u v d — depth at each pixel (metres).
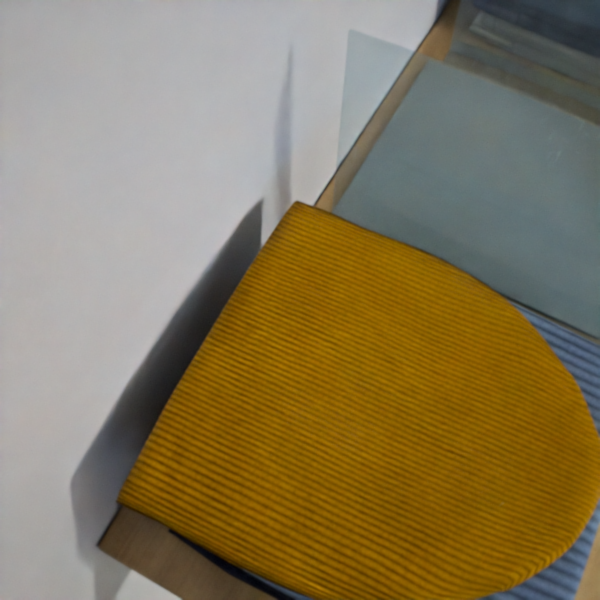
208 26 0.252
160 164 0.268
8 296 0.210
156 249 0.299
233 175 0.344
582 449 0.314
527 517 0.297
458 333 0.345
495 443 0.315
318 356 0.333
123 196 0.252
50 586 0.343
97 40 0.194
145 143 0.250
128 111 0.229
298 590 0.287
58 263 0.230
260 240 0.433
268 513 0.298
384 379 0.329
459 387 0.329
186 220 0.315
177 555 0.382
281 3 0.302
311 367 0.330
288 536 0.295
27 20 0.162
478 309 0.354
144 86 0.231
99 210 0.241
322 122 0.444
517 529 0.294
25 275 0.214
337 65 0.420
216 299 0.404
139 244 0.282
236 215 0.374
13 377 0.232
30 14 0.162
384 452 0.312
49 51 0.176
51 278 0.230
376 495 0.303
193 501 0.301
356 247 0.371
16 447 0.254
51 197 0.210
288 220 0.378
